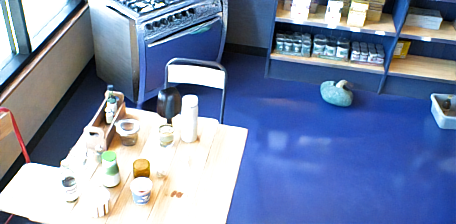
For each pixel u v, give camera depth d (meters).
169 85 3.799
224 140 2.425
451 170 3.471
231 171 2.250
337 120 3.857
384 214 3.091
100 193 2.031
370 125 3.834
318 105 4.005
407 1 3.670
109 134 2.312
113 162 2.046
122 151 2.309
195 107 2.273
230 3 4.312
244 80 4.232
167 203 2.067
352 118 3.892
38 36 3.286
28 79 3.134
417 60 4.239
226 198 2.113
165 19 3.374
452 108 4.044
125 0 3.321
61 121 3.614
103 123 2.453
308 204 3.115
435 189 3.305
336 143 3.626
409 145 3.666
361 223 3.018
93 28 3.648
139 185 2.080
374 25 3.924
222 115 3.000
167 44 3.501
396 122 3.889
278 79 4.282
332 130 3.749
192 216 2.020
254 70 4.375
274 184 3.238
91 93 3.923
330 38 4.207
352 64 4.108
